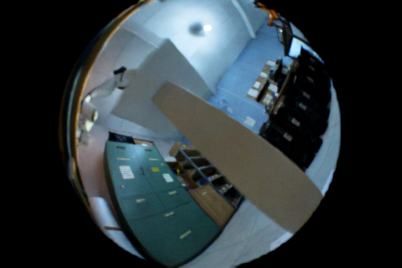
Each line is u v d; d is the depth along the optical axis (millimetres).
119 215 728
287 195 120
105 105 1879
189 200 1371
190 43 2343
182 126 274
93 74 1275
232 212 1609
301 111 627
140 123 413
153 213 875
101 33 106
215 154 211
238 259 216
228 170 189
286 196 120
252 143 183
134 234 508
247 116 3177
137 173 1249
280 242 137
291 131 679
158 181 1373
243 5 1868
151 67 315
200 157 3032
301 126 628
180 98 311
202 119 251
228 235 774
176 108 306
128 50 1553
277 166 148
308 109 605
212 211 1379
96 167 1170
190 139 251
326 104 484
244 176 172
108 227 401
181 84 438
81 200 190
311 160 502
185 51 2428
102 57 1215
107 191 1017
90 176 944
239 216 1203
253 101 3136
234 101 3512
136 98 345
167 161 2392
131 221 624
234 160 190
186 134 260
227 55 3372
